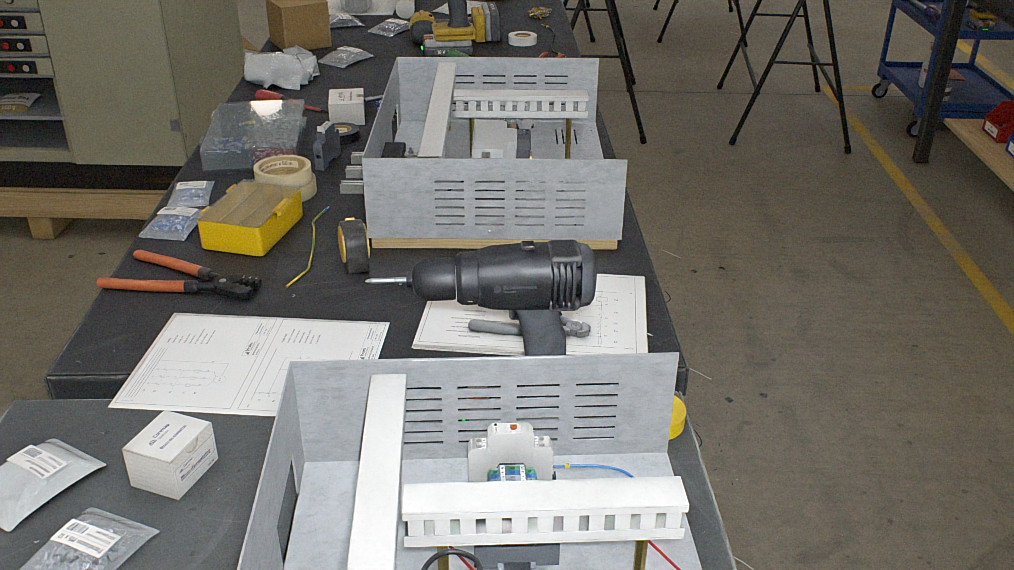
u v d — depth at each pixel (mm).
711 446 2354
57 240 3296
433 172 1383
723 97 4616
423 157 1429
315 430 972
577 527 774
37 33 3099
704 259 3191
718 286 3035
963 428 2416
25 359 2669
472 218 1420
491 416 973
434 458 998
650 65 5056
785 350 2721
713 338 2774
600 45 5377
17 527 936
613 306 1289
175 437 979
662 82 4810
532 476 911
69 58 3120
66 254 3208
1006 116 3679
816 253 3231
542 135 1801
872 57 5205
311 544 892
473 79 1822
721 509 2162
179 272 1381
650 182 3737
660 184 3721
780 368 2644
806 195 3637
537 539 779
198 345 1216
